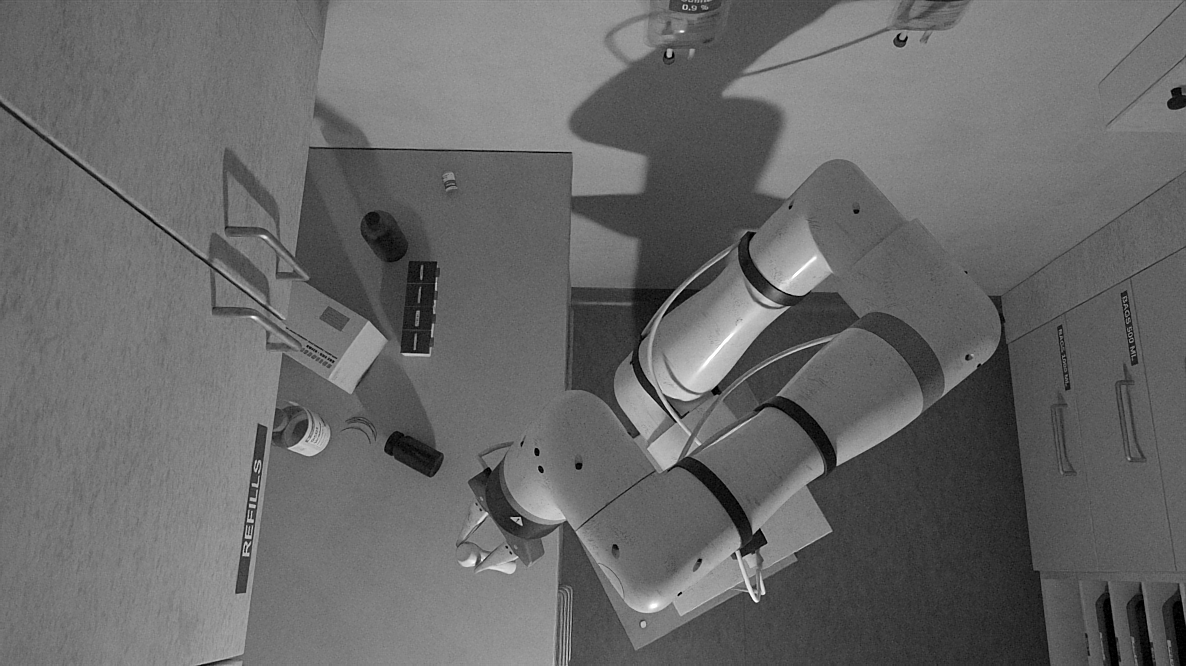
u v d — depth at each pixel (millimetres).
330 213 1552
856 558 2249
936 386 904
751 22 1198
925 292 924
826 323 2426
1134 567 1728
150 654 677
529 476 862
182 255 714
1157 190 1685
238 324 825
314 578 1376
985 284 2254
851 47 1249
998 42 1229
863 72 1311
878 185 1693
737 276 1082
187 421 729
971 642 2190
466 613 1361
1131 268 1759
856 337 913
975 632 2197
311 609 1363
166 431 694
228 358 805
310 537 1394
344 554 1387
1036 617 2206
